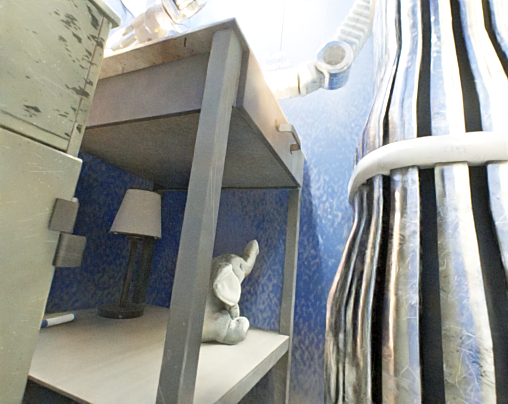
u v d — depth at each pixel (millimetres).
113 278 969
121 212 831
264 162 684
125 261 1018
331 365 324
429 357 239
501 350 212
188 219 361
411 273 252
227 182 900
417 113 303
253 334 757
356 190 393
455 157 258
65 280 812
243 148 611
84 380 407
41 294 230
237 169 759
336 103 956
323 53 671
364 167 334
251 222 970
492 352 214
